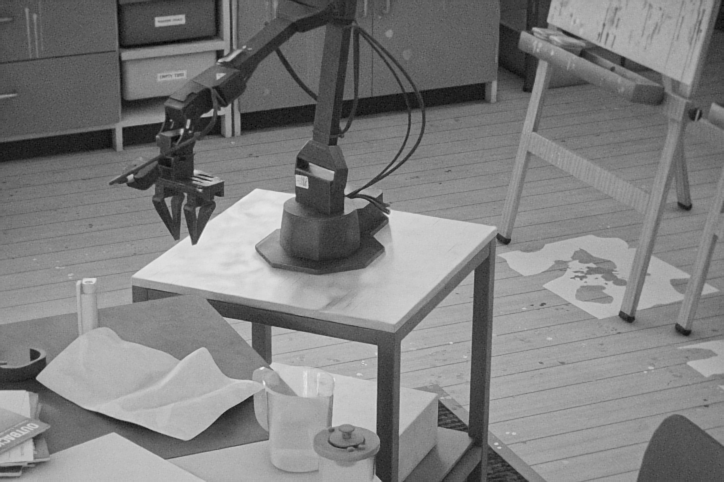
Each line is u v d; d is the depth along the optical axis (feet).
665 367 14.751
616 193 15.633
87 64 18.600
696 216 17.619
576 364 14.789
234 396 9.306
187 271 10.958
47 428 8.941
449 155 19.081
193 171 10.371
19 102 18.475
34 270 16.387
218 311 10.748
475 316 11.780
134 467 8.741
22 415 9.039
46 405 9.318
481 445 12.099
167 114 10.315
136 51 18.757
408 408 11.702
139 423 9.100
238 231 11.515
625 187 15.537
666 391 14.379
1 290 15.999
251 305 10.642
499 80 21.315
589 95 20.845
